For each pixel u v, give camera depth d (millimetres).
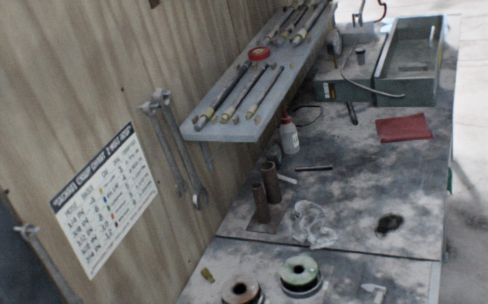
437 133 1792
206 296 1388
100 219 1110
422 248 1365
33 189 941
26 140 923
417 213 1481
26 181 925
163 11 1317
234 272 1432
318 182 1704
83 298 1069
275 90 1456
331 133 1941
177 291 1410
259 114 1356
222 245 1546
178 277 1414
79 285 1057
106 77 1120
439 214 1458
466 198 2766
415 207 1503
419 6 5287
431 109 1931
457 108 3526
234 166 1728
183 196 1428
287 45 1722
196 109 1463
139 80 1230
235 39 1713
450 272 2378
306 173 1761
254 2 1852
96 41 1088
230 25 1676
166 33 1332
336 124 1988
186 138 1361
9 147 890
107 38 1120
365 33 2274
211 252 1530
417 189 1568
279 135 2011
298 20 1866
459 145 3172
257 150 1909
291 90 2246
